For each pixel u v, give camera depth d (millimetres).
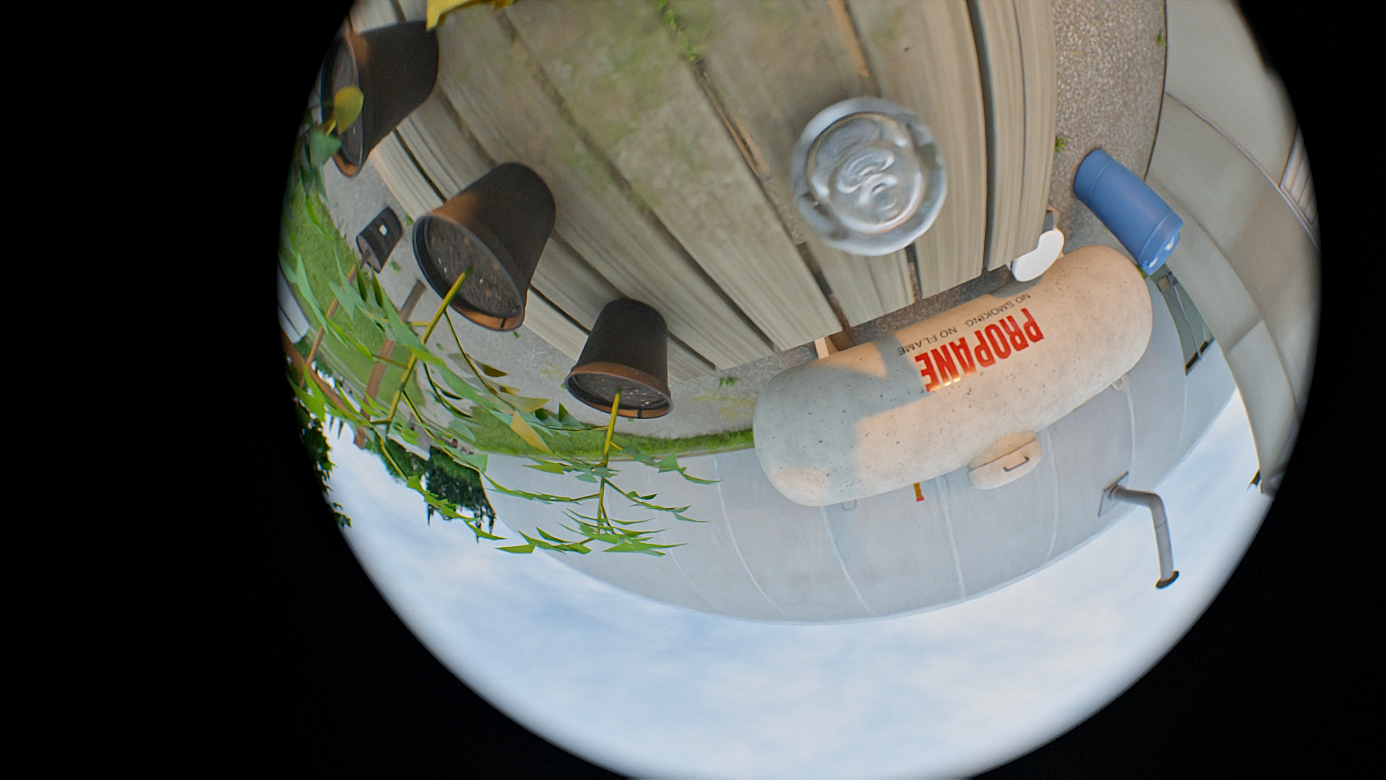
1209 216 590
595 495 183
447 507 50
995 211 277
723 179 220
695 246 262
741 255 277
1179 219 576
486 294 150
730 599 2560
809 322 367
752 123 192
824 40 156
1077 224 1430
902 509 2306
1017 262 915
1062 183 1185
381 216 471
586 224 223
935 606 2082
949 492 2219
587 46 126
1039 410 888
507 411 147
